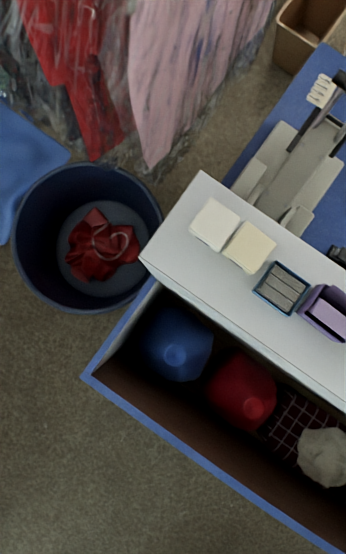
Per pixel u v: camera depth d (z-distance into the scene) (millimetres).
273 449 1732
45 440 2074
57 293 1847
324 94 1282
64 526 2052
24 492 2060
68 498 2059
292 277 688
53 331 2101
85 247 2086
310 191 1223
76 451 2071
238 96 2164
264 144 1231
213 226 650
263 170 1171
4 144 2077
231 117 2159
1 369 2091
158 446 2073
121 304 1712
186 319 1641
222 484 2064
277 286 687
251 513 2057
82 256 2086
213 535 2051
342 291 644
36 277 1800
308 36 2177
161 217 1731
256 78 2169
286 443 1721
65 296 1873
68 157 2144
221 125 2156
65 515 2055
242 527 2053
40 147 2128
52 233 2059
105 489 2062
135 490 2062
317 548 2047
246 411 1476
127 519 2054
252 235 656
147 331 1664
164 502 2059
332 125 959
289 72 2159
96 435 2075
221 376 1667
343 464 1546
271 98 2164
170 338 1487
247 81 2169
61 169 1742
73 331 2101
